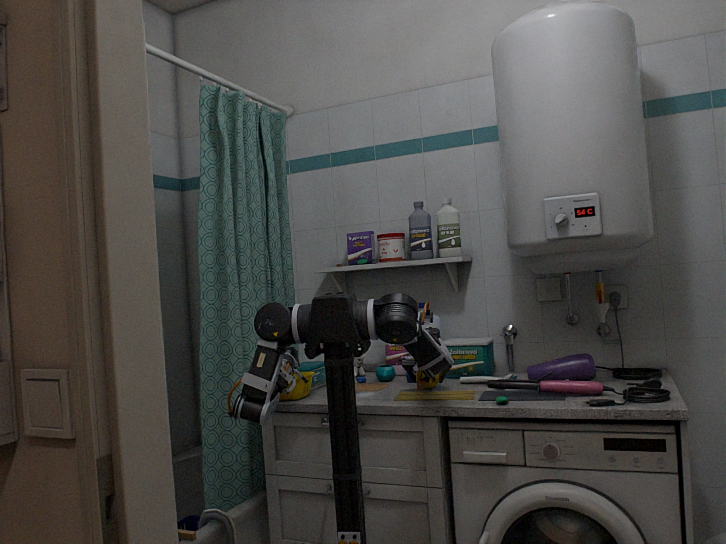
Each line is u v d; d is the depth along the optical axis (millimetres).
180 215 2707
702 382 1879
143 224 715
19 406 707
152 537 687
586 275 2022
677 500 1428
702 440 1880
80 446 647
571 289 2042
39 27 685
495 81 1821
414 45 2271
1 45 710
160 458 711
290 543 1844
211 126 1980
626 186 1605
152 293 721
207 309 1936
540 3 2077
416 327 1401
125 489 657
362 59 2361
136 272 699
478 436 1627
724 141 1845
